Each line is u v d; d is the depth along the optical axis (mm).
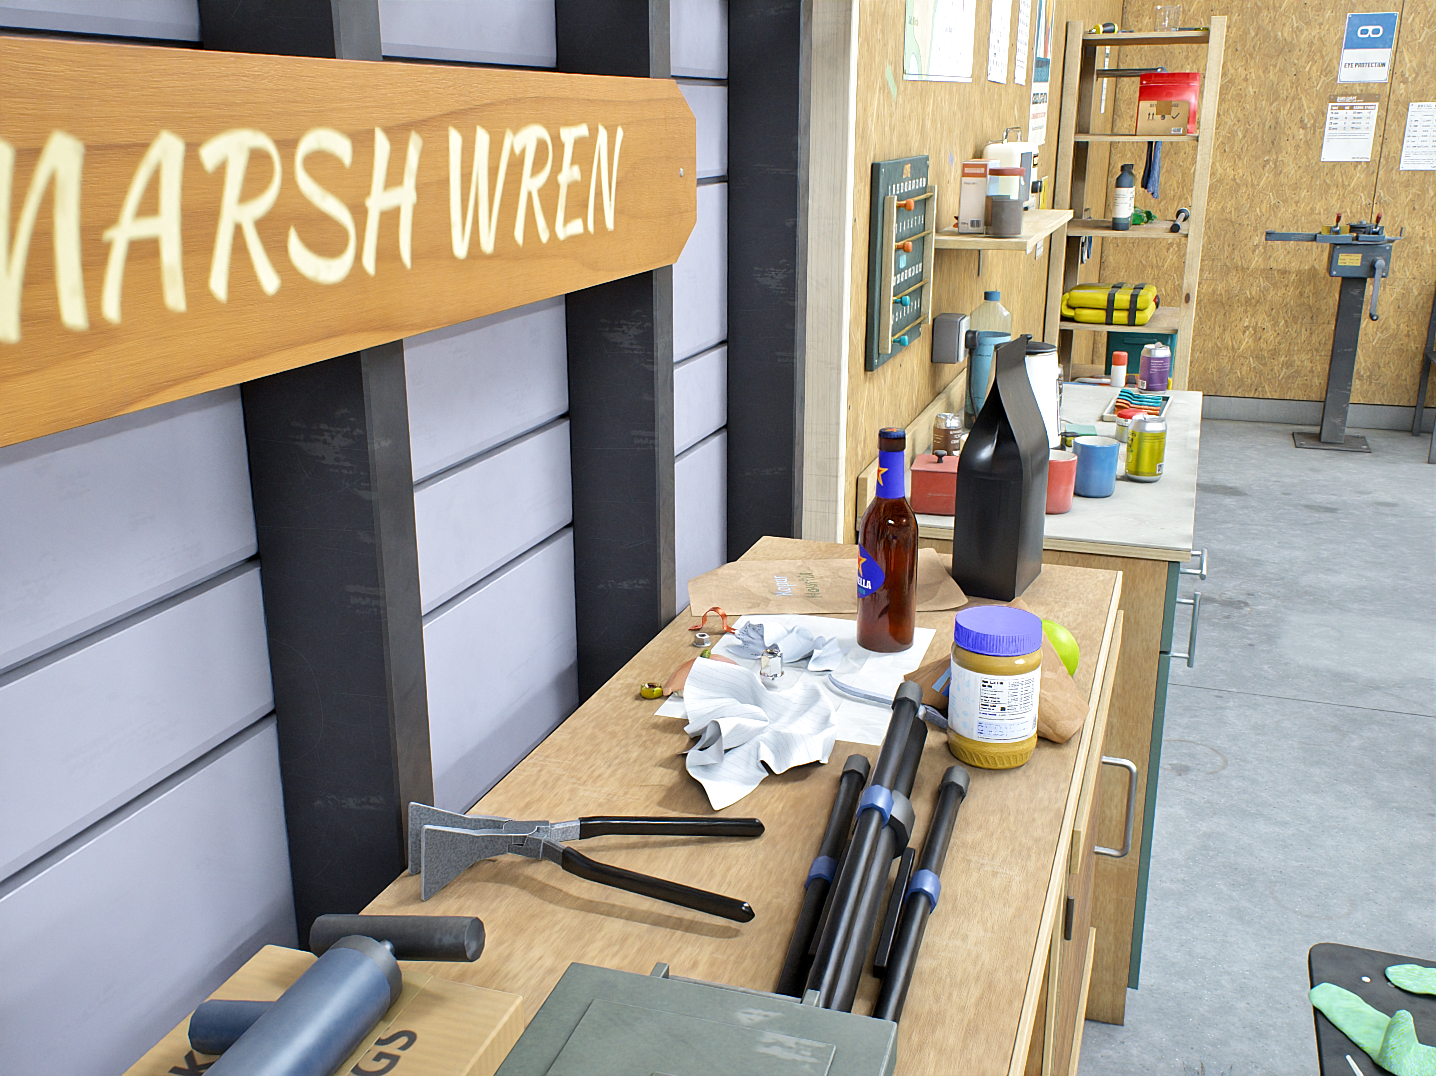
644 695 1300
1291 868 2935
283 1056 593
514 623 1368
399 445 950
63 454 800
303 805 1026
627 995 587
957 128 2866
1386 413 6908
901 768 1068
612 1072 538
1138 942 2379
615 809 1095
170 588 897
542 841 994
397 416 944
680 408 1757
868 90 2114
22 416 621
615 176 1203
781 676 1320
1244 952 2644
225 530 941
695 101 1702
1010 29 3417
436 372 1181
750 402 1918
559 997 586
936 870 980
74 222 637
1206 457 6393
